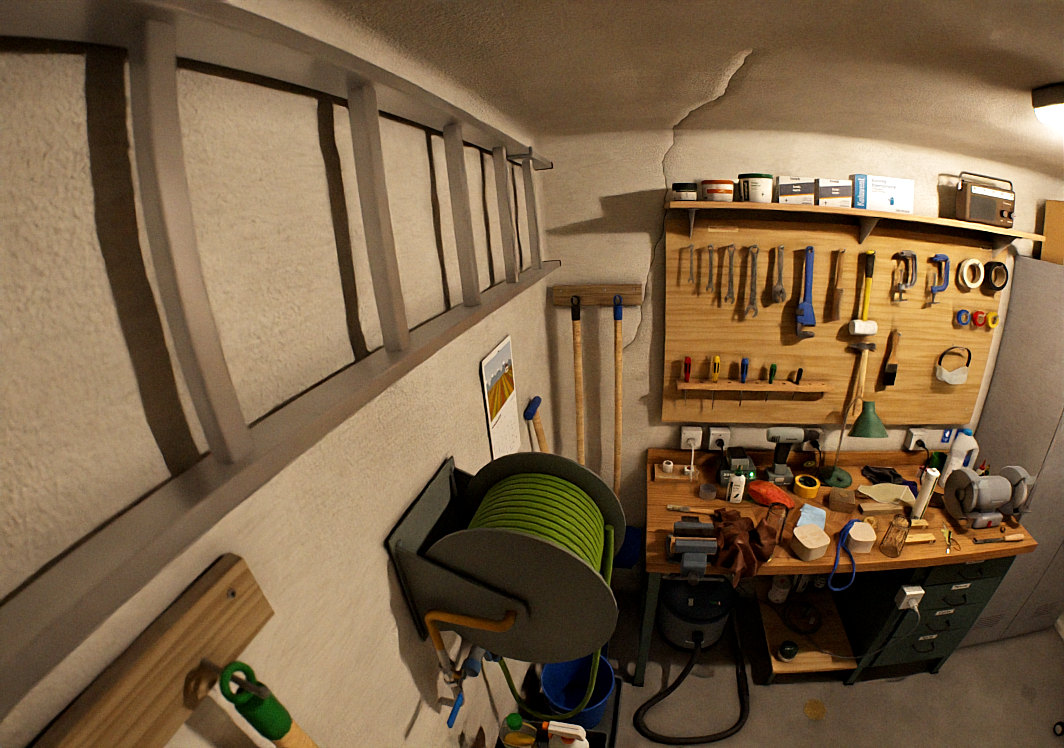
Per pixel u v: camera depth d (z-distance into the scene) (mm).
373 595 562
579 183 1465
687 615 1599
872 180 1056
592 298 1588
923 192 1124
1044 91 337
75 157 176
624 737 1390
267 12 309
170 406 284
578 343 1614
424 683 699
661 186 1395
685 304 1498
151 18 162
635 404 1742
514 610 605
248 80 317
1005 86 407
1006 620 1162
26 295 163
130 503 240
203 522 233
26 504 161
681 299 1495
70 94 158
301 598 427
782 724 1292
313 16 372
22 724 114
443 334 607
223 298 331
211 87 276
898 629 1175
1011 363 1127
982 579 1008
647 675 1659
